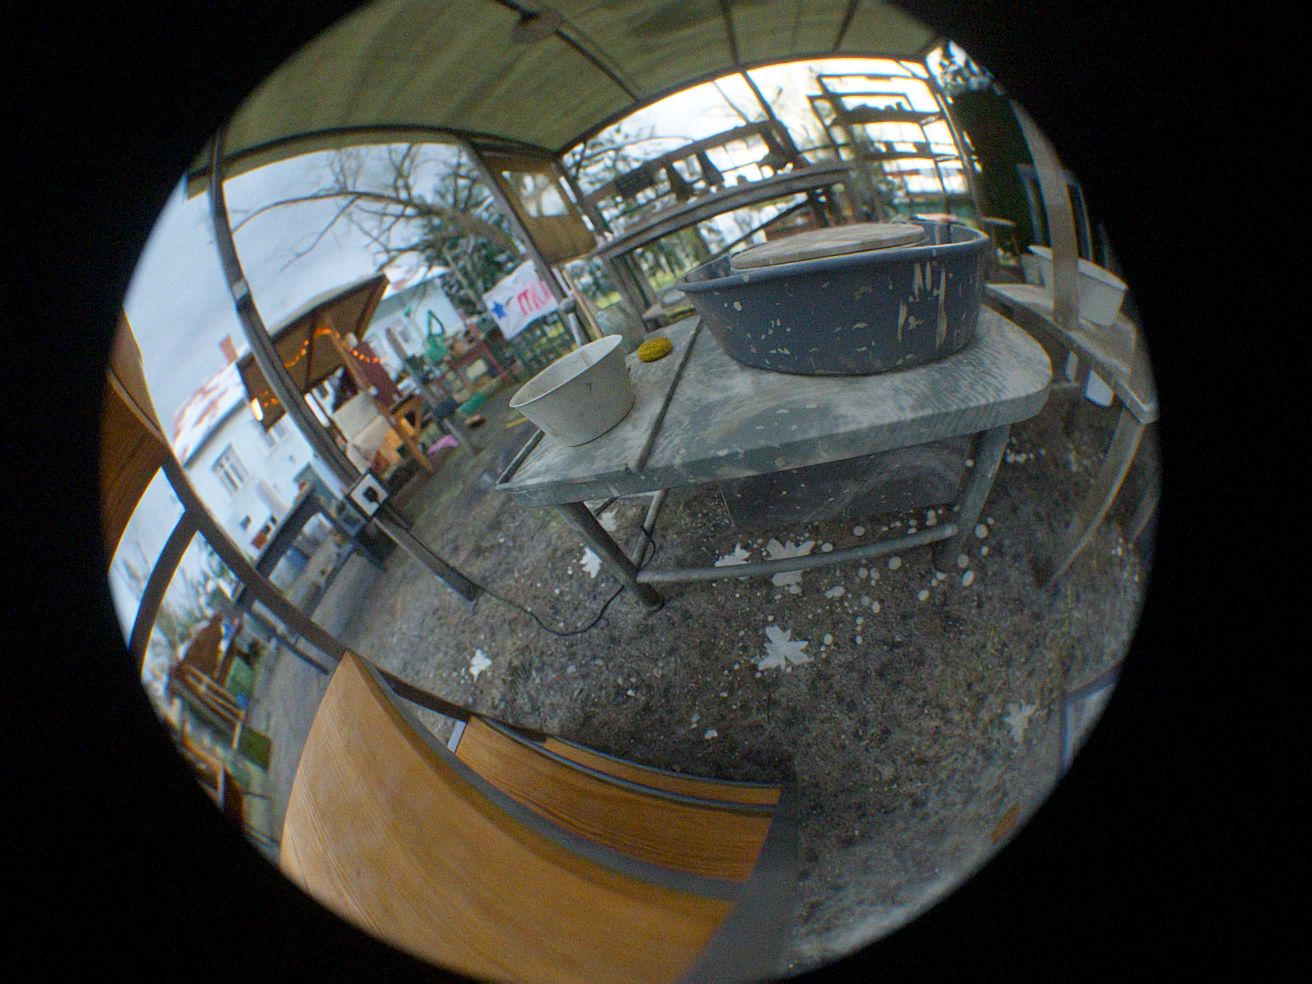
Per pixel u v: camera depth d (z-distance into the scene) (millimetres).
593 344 462
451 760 116
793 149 1163
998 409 130
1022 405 111
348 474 640
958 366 174
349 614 1374
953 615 287
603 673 566
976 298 136
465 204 3899
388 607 1192
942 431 171
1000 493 335
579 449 403
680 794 194
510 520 1252
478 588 975
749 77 797
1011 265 725
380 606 1242
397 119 499
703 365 429
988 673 169
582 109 1160
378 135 520
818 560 420
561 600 785
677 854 120
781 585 542
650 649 570
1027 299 145
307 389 2774
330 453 596
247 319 311
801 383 283
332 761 90
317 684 907
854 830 129
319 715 139
